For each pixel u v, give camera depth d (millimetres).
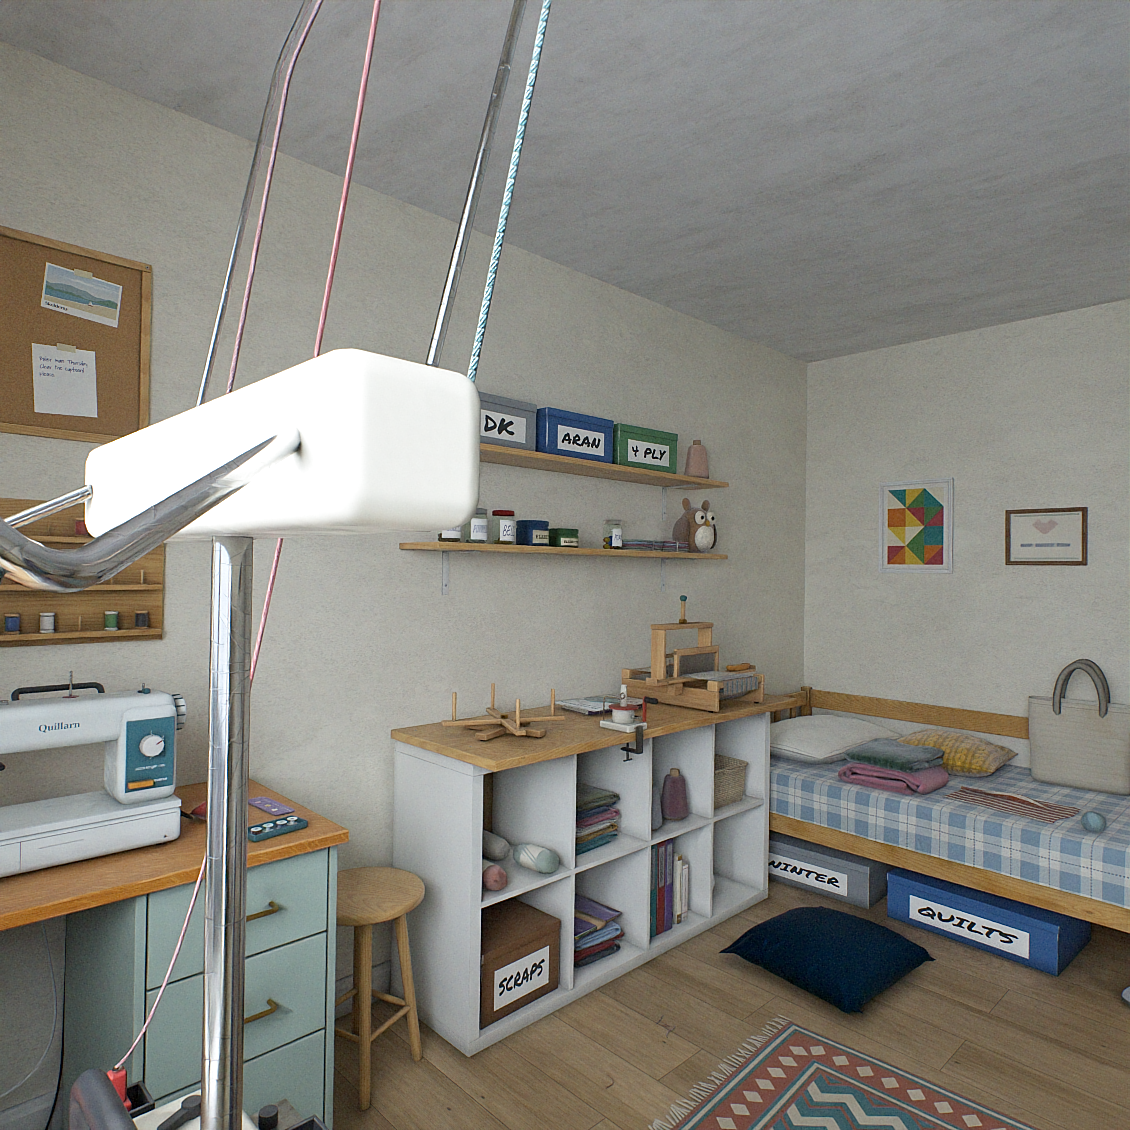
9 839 1304
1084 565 3125
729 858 3120
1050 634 3220
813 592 3998
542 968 2233
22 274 1659
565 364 2810
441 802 2114
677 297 3107
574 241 2594
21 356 1658
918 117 1862
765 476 3762
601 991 2333
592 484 2912
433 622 2413
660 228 2485
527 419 2423
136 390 1815
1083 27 1549
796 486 3970
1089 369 3137
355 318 2221
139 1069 1337
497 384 2588
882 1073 1956
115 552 81
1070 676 3033
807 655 4016
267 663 2046
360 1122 1767
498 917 2293
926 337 3577
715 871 3168
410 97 1814
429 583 2402
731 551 3561
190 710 1911
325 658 2161
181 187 1891
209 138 1937
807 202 2296
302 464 130
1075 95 1768
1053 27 1551
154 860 1401
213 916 188
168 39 1627
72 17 1566
